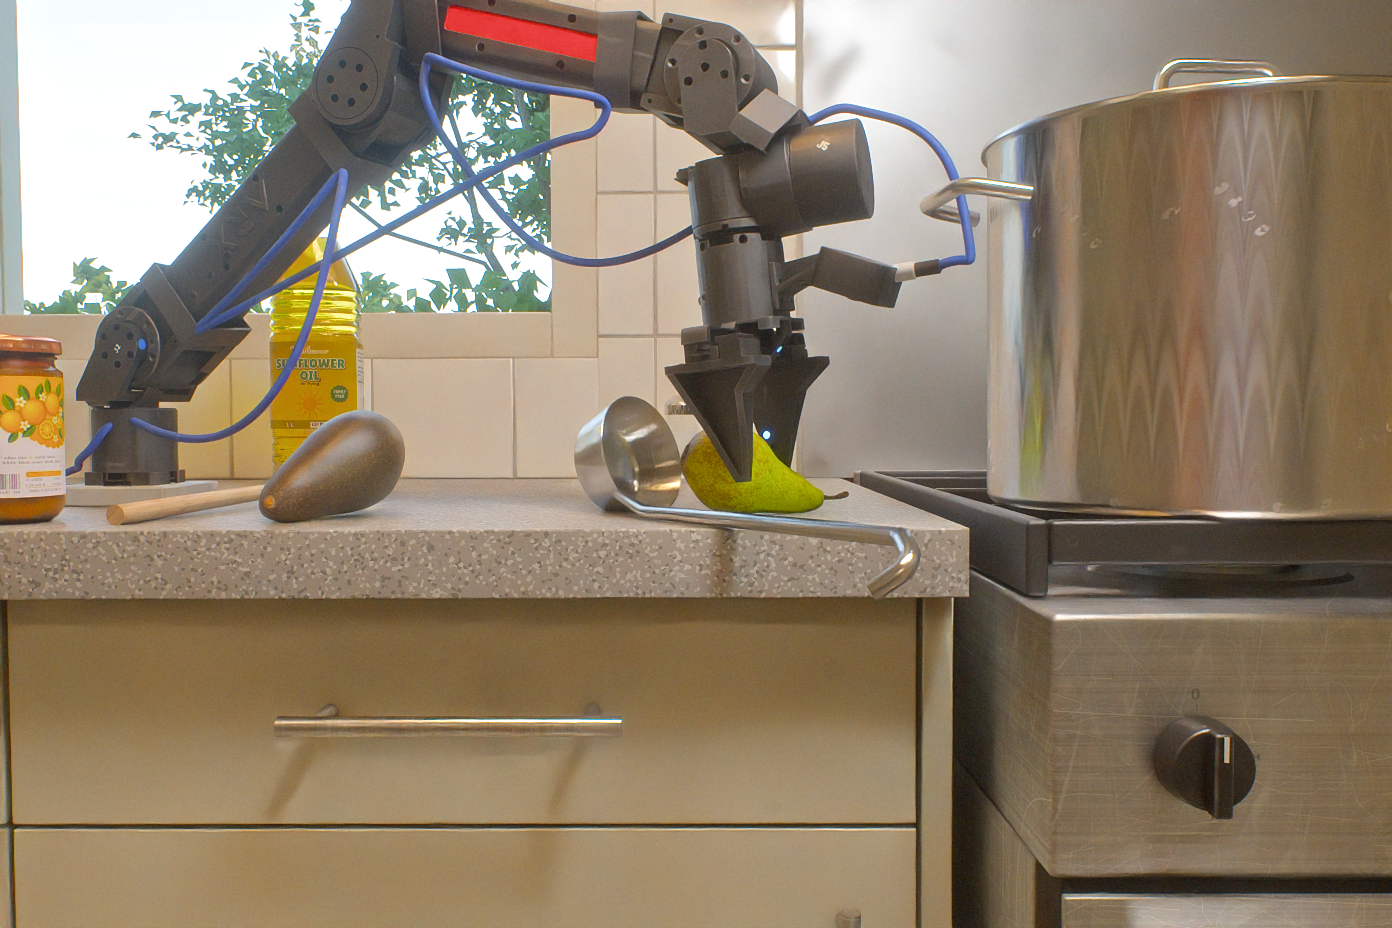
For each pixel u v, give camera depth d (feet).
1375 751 1.928
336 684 2.433
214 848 2.447
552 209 4.281
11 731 2.441
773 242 2.519
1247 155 2.018
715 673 2.426
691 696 2.428
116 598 2.297
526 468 4.305
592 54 2.581
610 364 4.289
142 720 2.438
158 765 2.442
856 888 2.441
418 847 2.444
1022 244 2.317
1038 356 2.279
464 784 2.439
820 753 2.431
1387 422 2.026
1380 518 2.043
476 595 2.292
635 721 2.431
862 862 2.439
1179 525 2.064
